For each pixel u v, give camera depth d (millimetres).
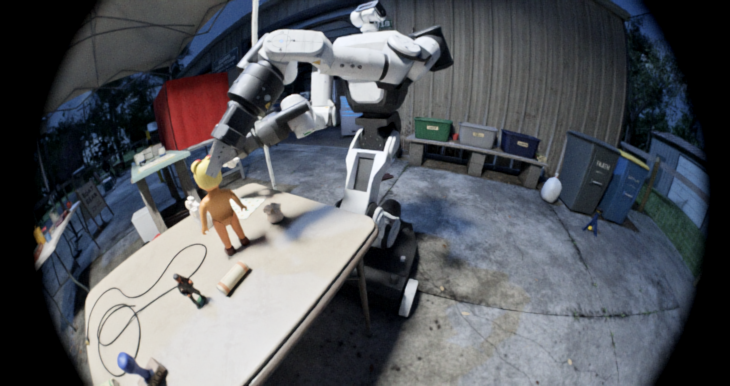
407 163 2933
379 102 621
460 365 630
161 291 219
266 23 2936
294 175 2606
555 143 2153
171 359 123
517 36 1659
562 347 524
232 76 4041
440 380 583
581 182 1462
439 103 2735
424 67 383
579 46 1164
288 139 5025
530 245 1282
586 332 517
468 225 1574
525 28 1521
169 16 736
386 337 800
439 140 2602
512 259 1180
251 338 198
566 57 1410
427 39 413
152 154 1240
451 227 1559
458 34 2044
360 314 917
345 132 4698
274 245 373
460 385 543
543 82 1818
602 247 1062
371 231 425
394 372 640
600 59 1026
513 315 802
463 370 605
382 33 474
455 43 2145
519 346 633
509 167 2708
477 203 1902
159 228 1040
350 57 311
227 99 1922
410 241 1180
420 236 1473
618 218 1268
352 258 363
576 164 1556
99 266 663
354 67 327
